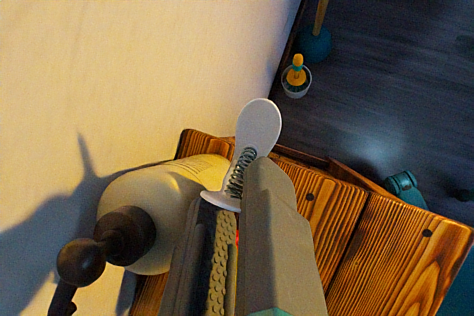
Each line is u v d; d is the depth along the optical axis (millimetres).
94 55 147
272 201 98
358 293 275
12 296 151
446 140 888
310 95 977
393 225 262
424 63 882
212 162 244
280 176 125
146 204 153
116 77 171
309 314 77
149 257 156
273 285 73
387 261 266
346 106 951
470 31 843
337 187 271
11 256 141
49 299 184
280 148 880
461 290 680
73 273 107
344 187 270
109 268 253
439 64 872
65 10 122
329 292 283
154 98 224
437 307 259
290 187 126
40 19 113
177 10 210
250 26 420
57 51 125
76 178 168
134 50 178
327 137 976
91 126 165
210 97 358
